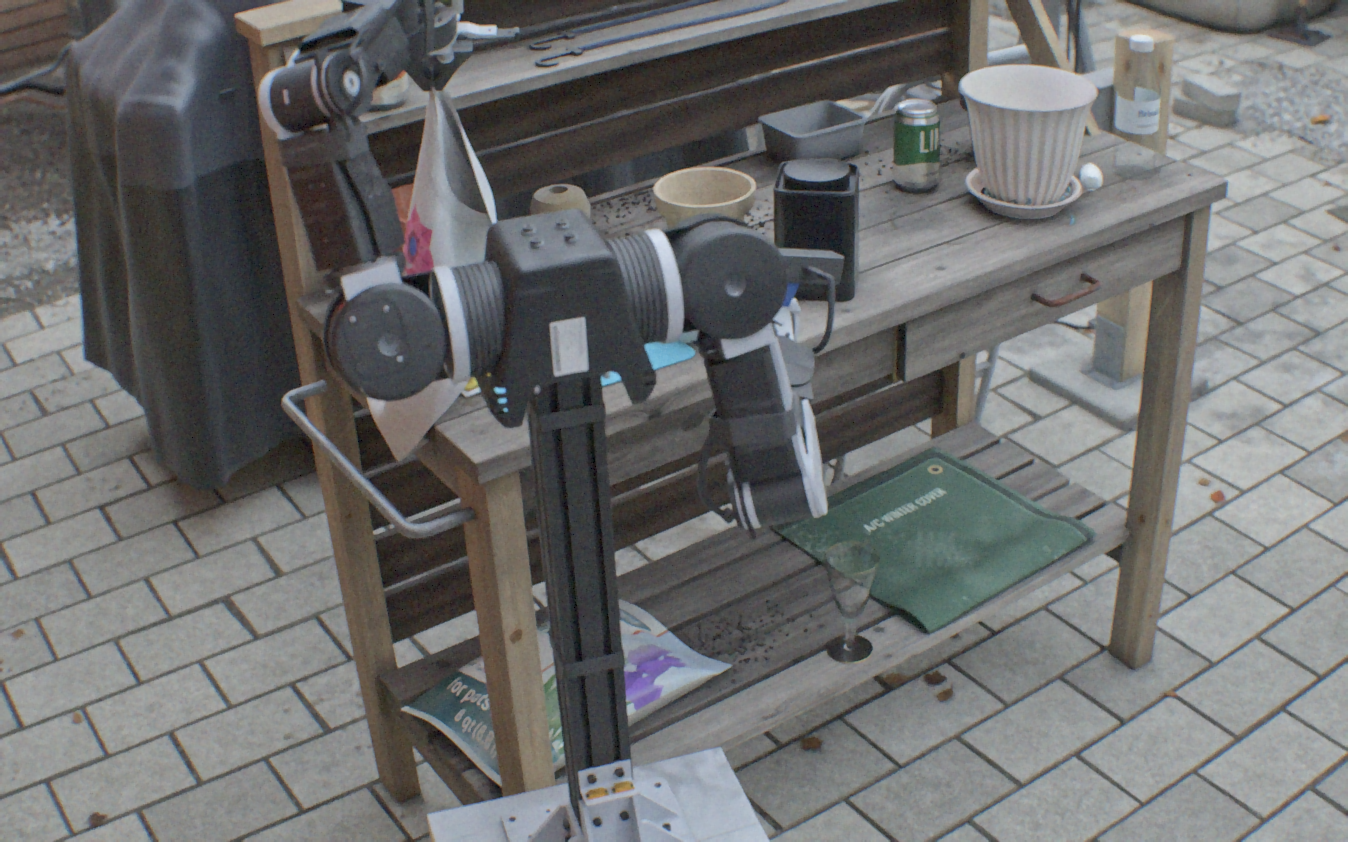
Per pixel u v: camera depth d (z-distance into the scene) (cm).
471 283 139.3
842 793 252.9
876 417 289.2
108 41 308.6
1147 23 598.6
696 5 229.1
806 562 262.3
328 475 226.2
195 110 287.8
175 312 296.7
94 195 333.2
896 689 274.6
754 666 240.0
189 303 294.9
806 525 270.7
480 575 186.4
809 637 245.4
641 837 170.3
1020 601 294.0
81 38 534.8
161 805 254.8
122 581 311.1
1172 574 298.0
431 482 239.2
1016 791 251.1
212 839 247.9
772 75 246.4
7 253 456.8
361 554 231.9
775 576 259.4
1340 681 266.5
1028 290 217.9
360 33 135.8
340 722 273.4
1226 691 267.2
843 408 285.0
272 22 192.3
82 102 320.9
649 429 191.0
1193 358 246.0
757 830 182.6
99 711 276.4
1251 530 308.5
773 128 238.1
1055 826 242.8
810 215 195.9
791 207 195.8
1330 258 413.7
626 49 212.4
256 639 294.6
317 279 210.6
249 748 267.3
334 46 136.7
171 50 285.6
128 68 294.0
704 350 147.8
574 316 139.8
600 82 228.5
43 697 279.6
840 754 261.0
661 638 244.3
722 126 244.0
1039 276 218.1
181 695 280.0
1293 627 280.7
